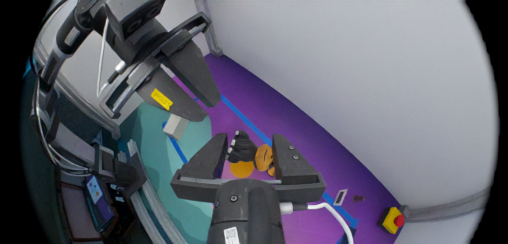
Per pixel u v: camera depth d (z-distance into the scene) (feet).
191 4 1.442
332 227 1.088
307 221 1.145
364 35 0.613
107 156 0.910
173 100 0.413
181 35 0.381
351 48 0.747
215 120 1.671
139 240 2.961
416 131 0.627
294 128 1.583
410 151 0.736
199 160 0.491
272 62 1.506
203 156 0.511
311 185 0.408
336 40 0.794
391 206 1.069
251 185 0.349
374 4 0.424
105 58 1.015
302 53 1.114
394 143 0.859
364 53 0.694
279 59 1.388
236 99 1.793
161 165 1.437
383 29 0.488
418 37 0.332
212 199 0.418
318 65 1.074
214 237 0.239
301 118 1.635
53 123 0.260
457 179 0.295
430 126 0.503
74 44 0.180
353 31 0.652
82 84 0.872
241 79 1.947
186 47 0.417
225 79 1.965
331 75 1.038
